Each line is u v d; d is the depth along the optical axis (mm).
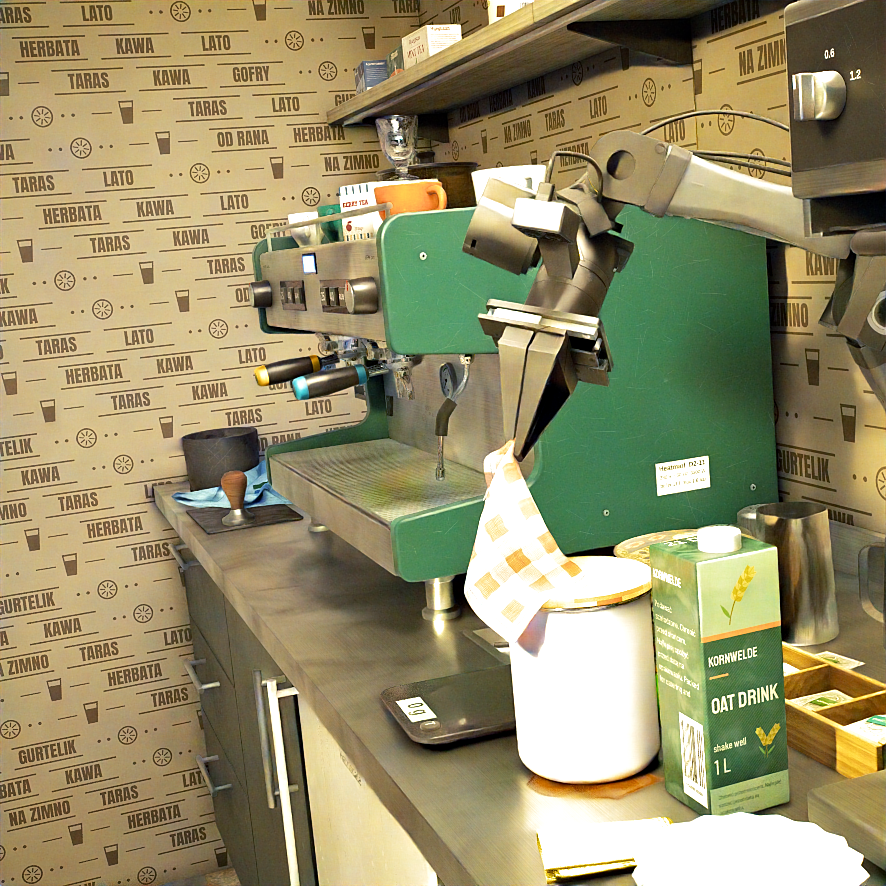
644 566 1058
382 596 1646
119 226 2587
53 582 2625
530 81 2258
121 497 2652
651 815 962
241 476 2164
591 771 1011
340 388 1630
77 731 2678
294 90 2677
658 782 1018
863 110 758
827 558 1305
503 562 1008
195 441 2452
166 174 2607
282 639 1499
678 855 807
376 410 2157
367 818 1363
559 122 2170
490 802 1010
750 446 1581
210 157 2633
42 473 2592
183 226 2631
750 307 1557
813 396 1594
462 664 1349
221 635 2275
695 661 924
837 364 1540
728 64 1669
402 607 1587
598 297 1051
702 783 940
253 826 2227
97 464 2628
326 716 1298
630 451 1523
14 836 2659
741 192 1029
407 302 1403
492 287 1436
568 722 1008
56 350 2573
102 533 2648
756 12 1595
